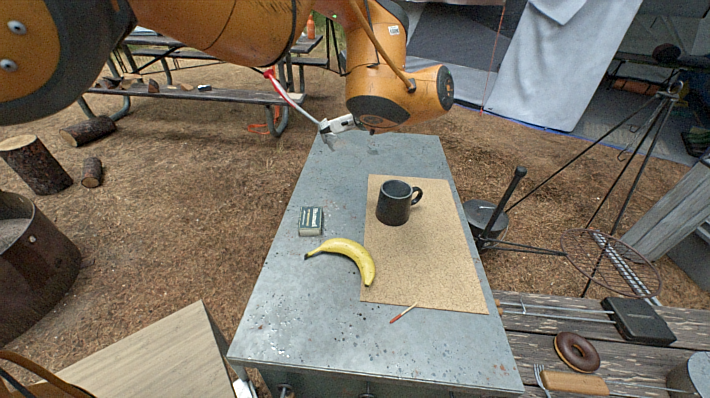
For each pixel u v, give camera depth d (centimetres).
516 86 303.1
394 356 46.7
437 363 46.0
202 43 22.8
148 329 59.1
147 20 19.7
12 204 143.2
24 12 11.3
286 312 52.1
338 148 101.1
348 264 61.1
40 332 119.7
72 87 13.9
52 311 126.9
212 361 54.6
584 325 82.5
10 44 11.3
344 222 71.3
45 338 117.9
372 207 75.6
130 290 136.4
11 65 11.4
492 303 54.8
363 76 39.3
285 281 57.3
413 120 46.6
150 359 54.6
